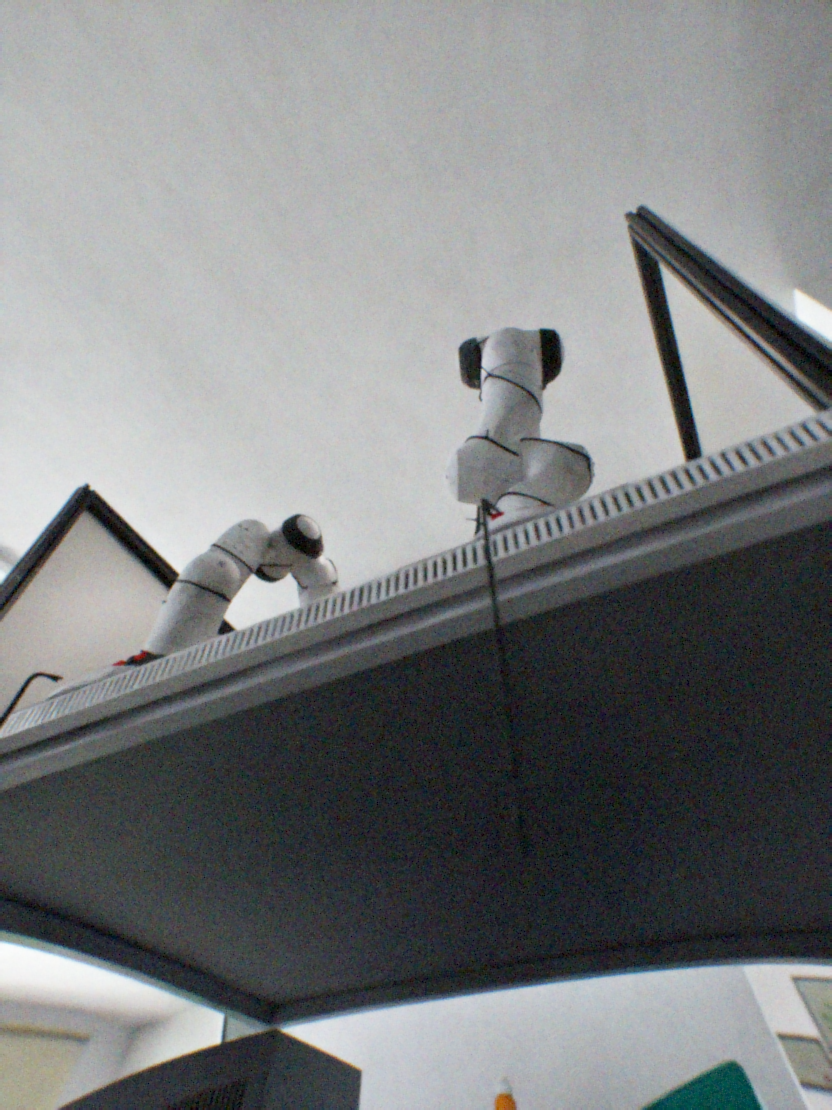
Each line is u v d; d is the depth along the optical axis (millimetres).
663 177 1984
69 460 2658
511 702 864
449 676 827
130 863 1189
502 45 1793
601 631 769
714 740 923
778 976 5370
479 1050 2512
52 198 2040
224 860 1184
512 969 1560
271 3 1760
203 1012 7538
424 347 2335
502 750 942
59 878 1219
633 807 1053
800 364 719
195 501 2797
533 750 941
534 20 1770
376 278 2176
